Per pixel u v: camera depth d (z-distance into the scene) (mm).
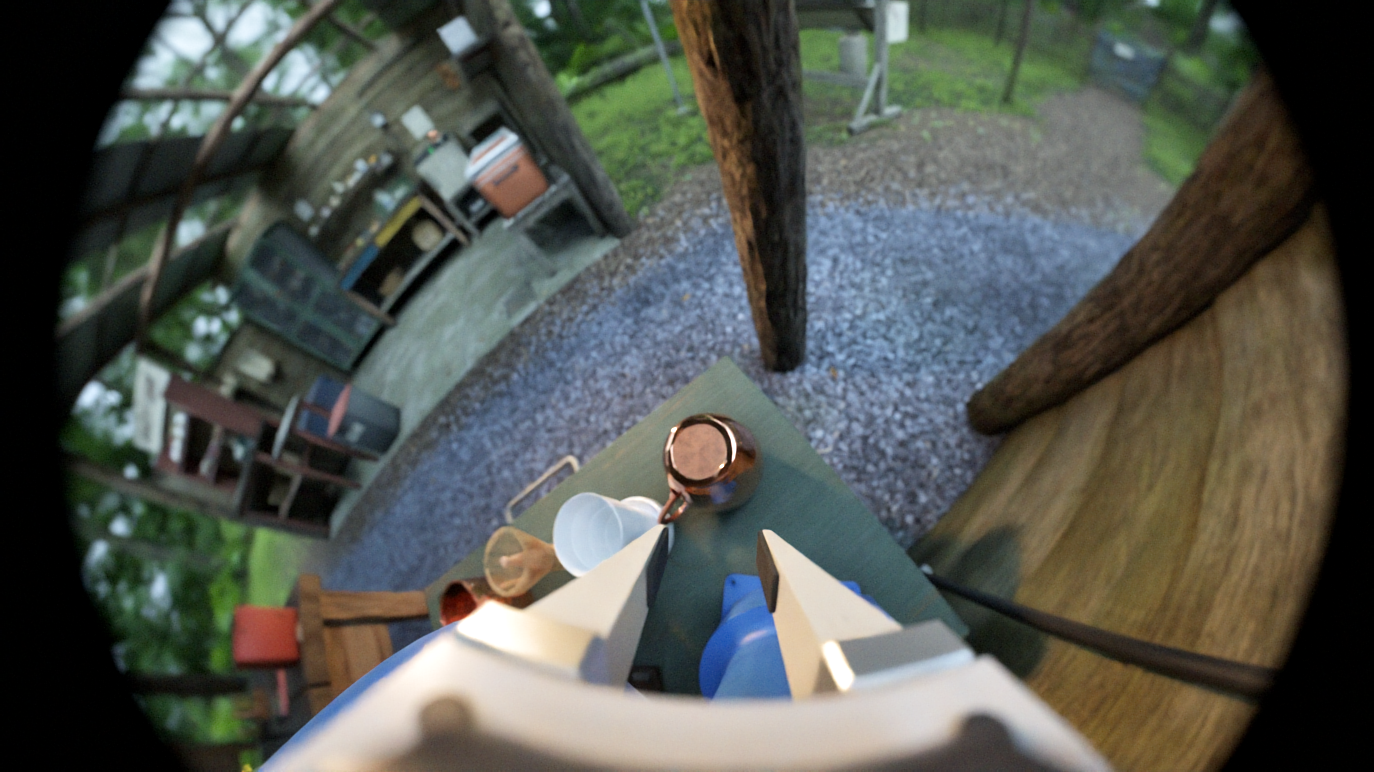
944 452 740
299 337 1784
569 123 1042
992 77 1829
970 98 1621
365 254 1872
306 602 172
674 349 1178
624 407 1131
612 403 1157
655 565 79
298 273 1540
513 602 253
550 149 1725
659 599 269
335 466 1530
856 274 1101
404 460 1438
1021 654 141
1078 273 771
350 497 1526
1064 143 1103
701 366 1110
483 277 2077
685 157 1973
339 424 1189
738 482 225
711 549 281
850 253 1183
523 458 1161
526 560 240
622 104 3355
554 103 941
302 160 1142
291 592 179
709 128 369
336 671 154
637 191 1899
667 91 3089
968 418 756
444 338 1870
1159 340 183
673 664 234
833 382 947
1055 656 108
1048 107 1361
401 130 1695
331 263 1901
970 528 453
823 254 1192
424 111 1722
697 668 227
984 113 1462
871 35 3492
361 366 2548
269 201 1071
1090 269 751
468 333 1757
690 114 2506
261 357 1350
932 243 1070
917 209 1163
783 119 324
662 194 1776
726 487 220
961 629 174
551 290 1626
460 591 256
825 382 951
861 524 251
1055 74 1722
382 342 2514
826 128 1718
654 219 1653
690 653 236
